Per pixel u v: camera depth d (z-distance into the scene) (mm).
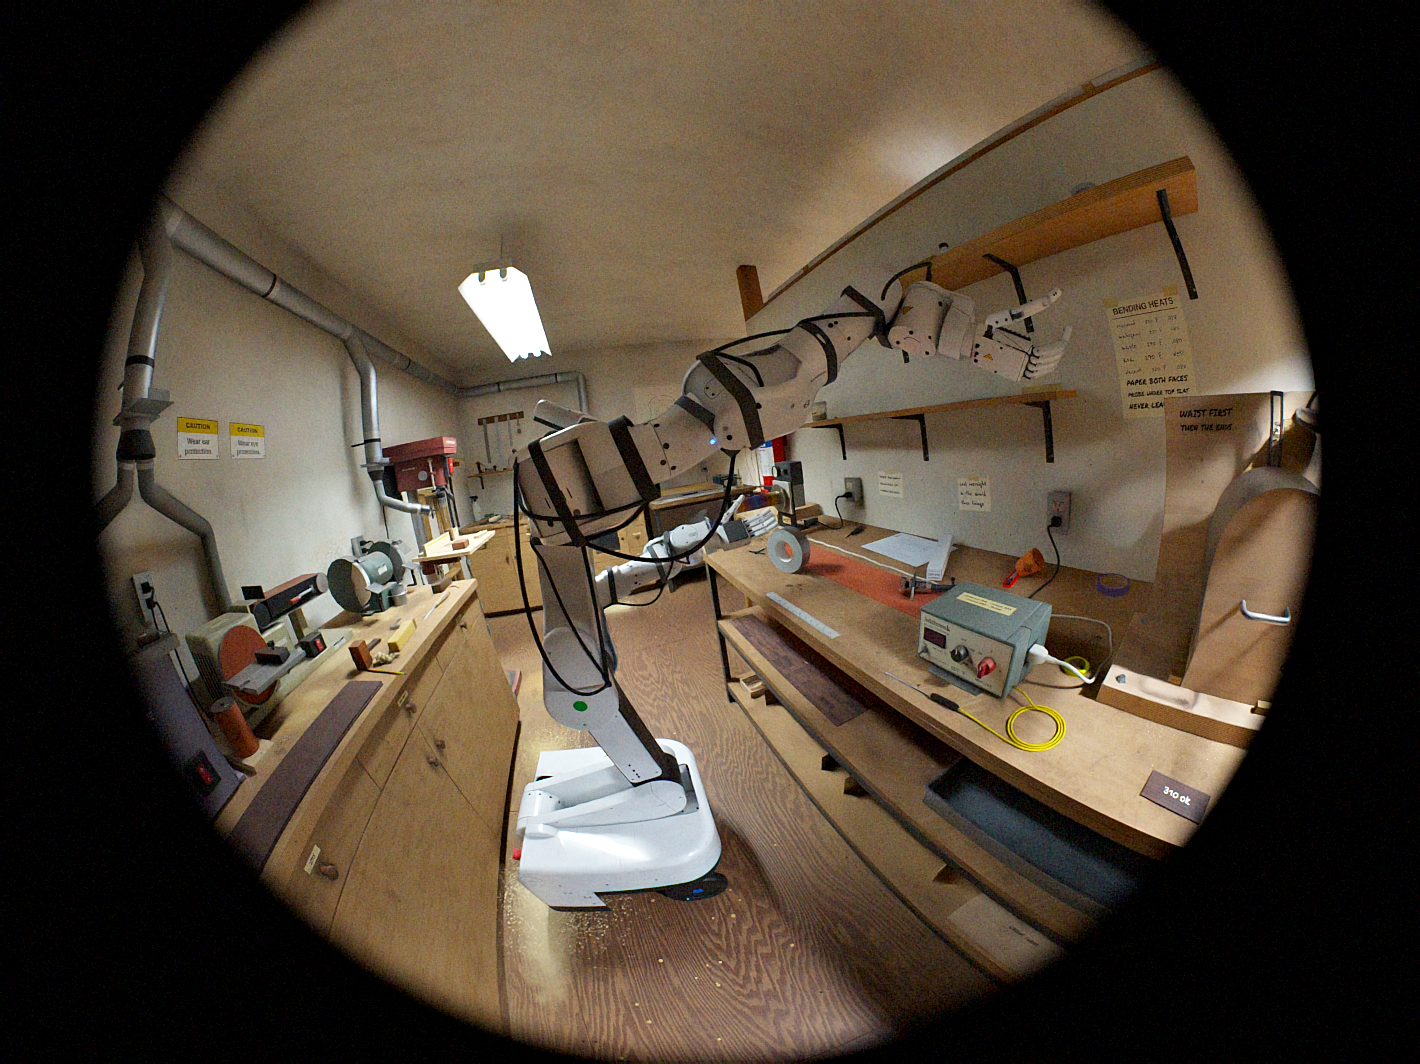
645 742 713
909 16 357
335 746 319
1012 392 796
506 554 2911
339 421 1233
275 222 508
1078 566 624
